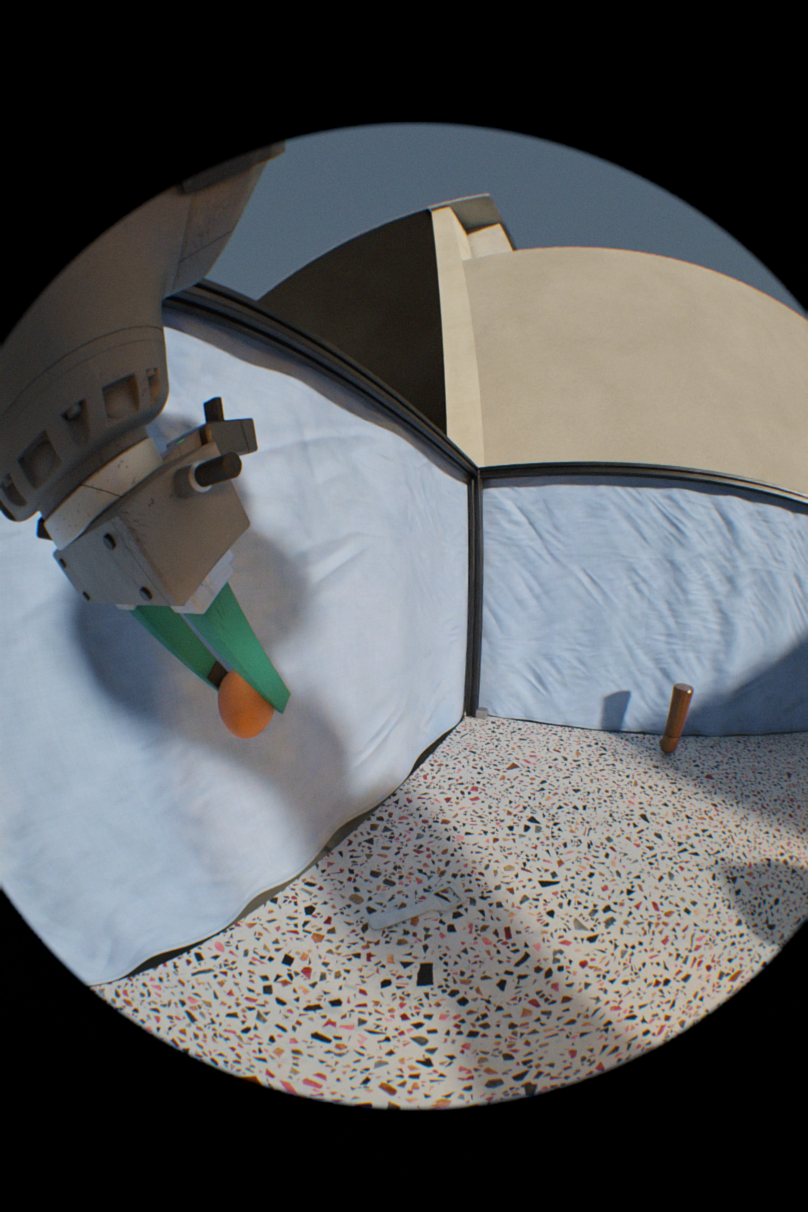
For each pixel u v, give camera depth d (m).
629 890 0.235
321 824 0.383
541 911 0.248
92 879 0.083
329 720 0.413
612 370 0.617
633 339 0.543
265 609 0.300
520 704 0.839
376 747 0.493
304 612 0.357
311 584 0.368
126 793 0.150
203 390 0.195
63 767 0.104
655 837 0.315
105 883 0.094
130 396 0.055
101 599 0.099
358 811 0.466
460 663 0.822
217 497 0.096
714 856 0.211
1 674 0.064
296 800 0.335
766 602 0.450
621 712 0.697
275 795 0.306
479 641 0.836
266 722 0.182
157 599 0.085
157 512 0.071
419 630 0.621
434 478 0.640
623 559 0.662
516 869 0.333
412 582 0.570
